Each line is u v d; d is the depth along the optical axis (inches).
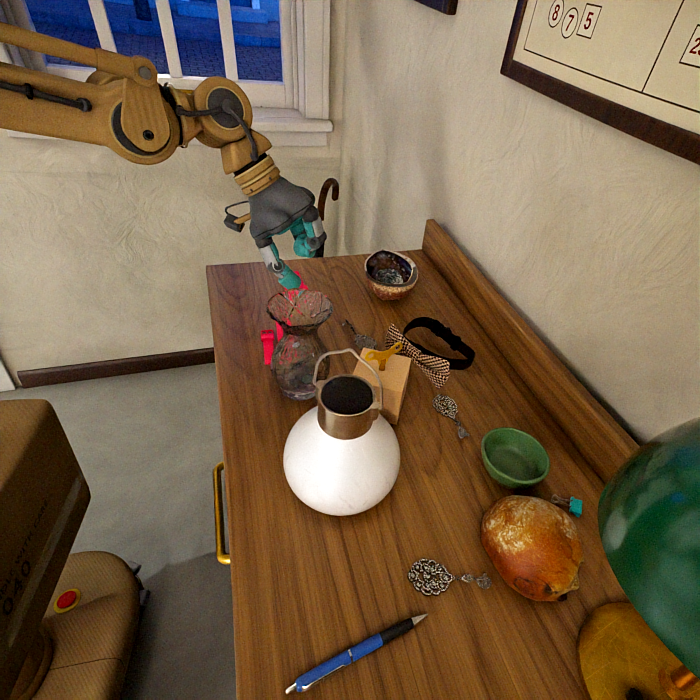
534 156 29.33
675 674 17.60
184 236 70.44
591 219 25.63
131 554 59.49
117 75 20.44
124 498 64.74
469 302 35.52
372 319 34.07
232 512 22.09
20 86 20.05
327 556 20.90
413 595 20.04
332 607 19.45
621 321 24.56
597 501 24.24
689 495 10.37
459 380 29.94
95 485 65.94
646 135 21.40
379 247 58.29
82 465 68.10
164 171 64.55
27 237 65.18
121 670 43.78
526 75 28.22
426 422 27.05
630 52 22.04
